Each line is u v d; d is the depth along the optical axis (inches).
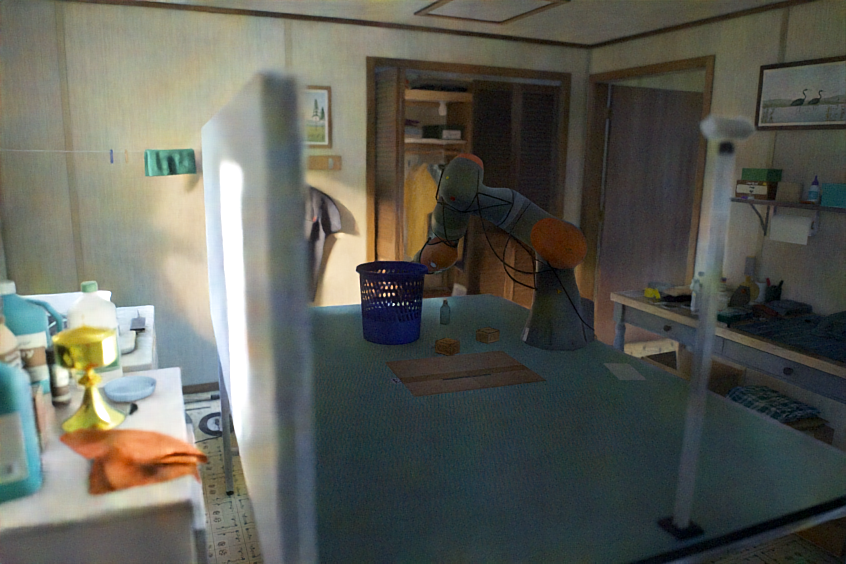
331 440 56.84
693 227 144.24
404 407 64.61
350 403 65.39
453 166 81.18
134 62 130.80
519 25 150.17
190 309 145.87
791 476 51.03
